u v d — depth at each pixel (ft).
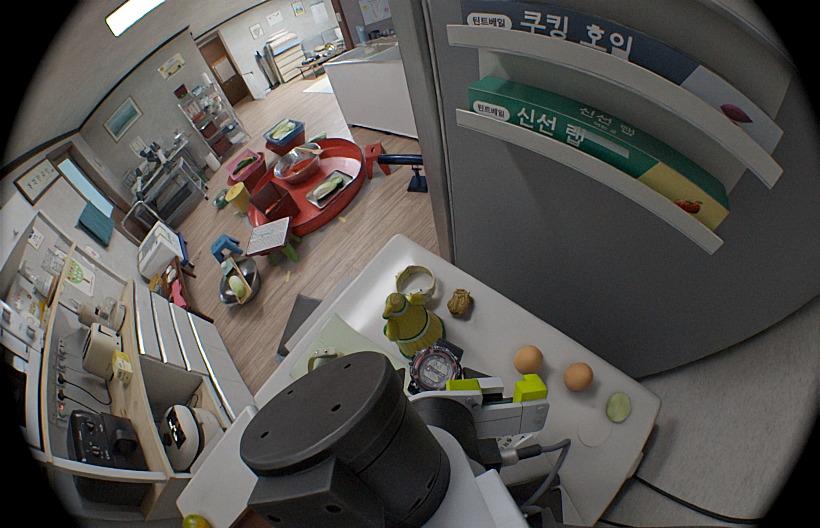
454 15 0.709
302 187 7.219
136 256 5.325
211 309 5.606
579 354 1.123
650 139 0.559
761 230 0.343
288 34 12.590
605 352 1.806
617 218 0.953
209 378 3.381
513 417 0.499
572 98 0.707
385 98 6.352
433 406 0.466
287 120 8.245
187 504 0.842
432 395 0.497
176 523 1.171
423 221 5.716
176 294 4.650
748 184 0.332
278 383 1.310
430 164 1.646
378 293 1.501
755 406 0.330
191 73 6.882
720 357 0.808
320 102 10.797
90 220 3.125
